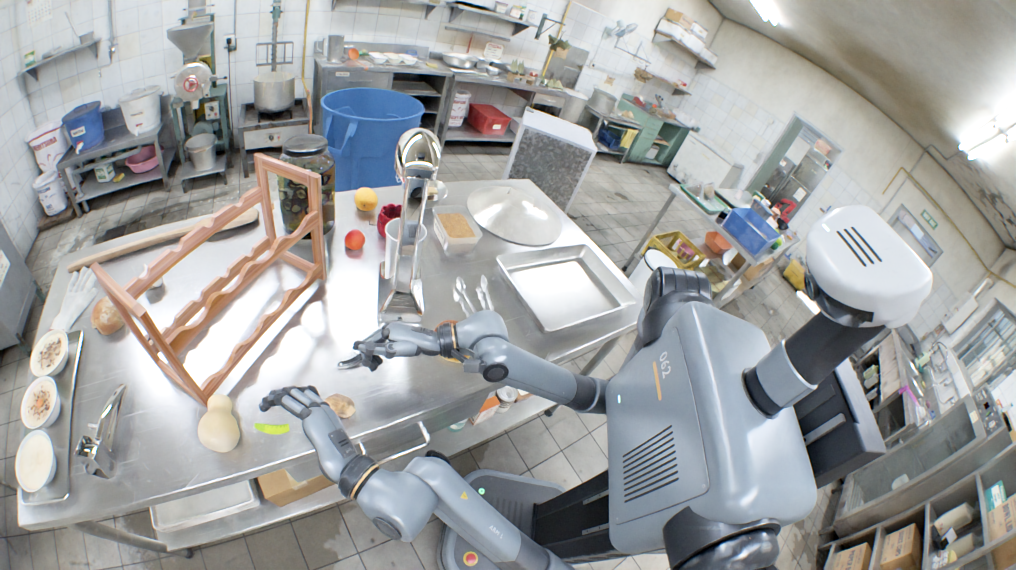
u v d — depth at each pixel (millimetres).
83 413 384
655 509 330
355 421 610
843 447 265
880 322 164
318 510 1102
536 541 1007
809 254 222
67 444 321
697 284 484
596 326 968
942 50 592
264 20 1797
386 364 710
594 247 1246
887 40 1089
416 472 424
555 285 1033
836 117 3006
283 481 840
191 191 1965
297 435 556
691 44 3654
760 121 4016
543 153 2019
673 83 4396
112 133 1491
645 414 419
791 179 5796
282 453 525
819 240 216
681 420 347
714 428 297
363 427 608
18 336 730
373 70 2161
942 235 2092
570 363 1936
